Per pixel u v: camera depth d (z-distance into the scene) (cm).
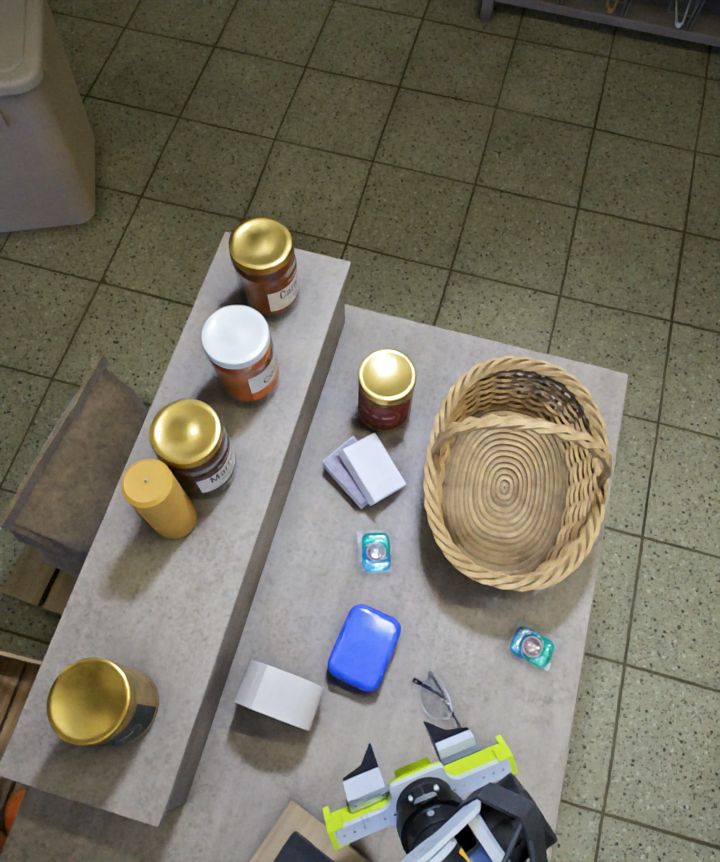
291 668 92.1
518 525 98.7
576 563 87.7
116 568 82.6
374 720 89.9
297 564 97.0
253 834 85.2
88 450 126.5
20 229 207.8
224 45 235.6
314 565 97.0
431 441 93.3
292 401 90.5
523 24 240.3
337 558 97.4
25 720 76.6
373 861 84.3
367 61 233.5
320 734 89.3
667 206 213.3
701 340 196.9
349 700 90.8
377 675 88.6
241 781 87.3
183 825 85.5
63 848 84.5
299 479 101.4
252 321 81.5
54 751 75.5
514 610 95.0
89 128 214.7
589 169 218.1
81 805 86.2
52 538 123.5
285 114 225.1
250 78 230.4
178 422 76.9
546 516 99.2
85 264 204.2
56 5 241.6
